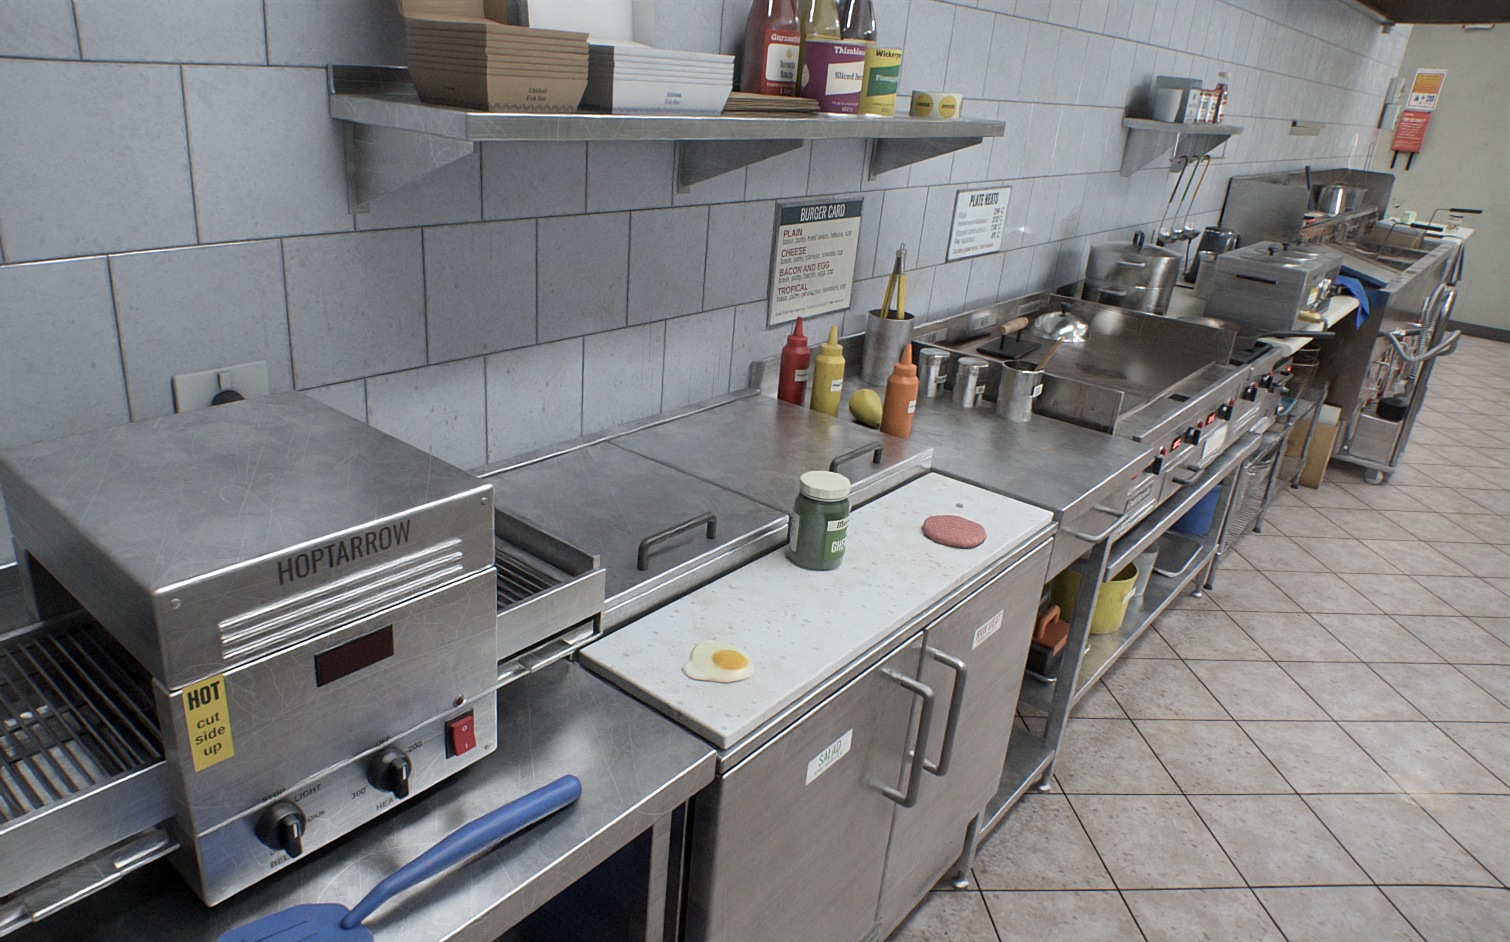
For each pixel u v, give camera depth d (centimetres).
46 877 74.1
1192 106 325.3
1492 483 472.5
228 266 120.1
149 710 89.0
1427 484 463.4
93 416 113.3
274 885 83.8
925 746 139.2
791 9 168.1
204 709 73.0
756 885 122.1
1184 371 264.8
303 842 84.0
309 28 118.7
